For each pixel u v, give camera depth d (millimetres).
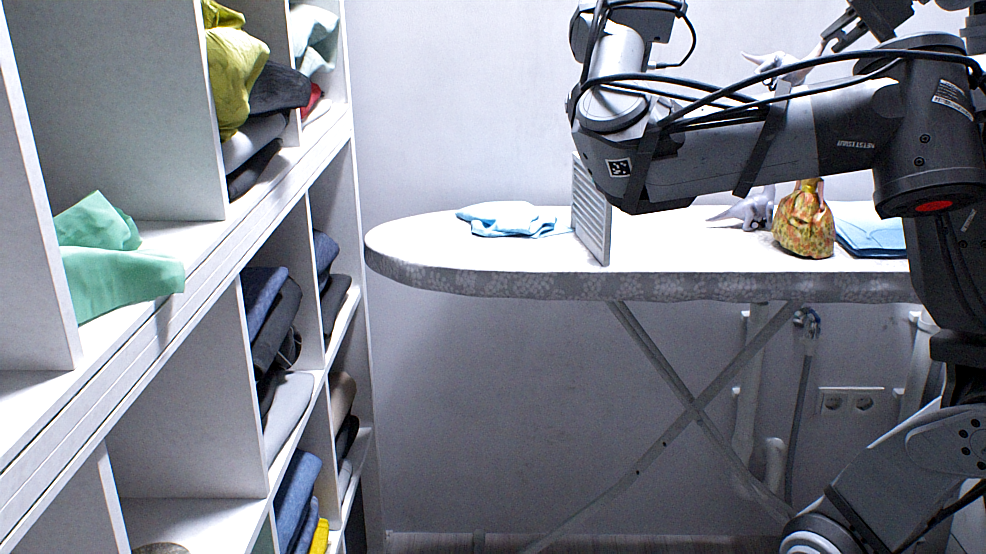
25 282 587
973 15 875
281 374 1335
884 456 1029
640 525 2074
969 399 940
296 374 1336
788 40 1603
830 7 1577
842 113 737
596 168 871
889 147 729
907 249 939
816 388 1906
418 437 1987
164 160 909
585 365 1898
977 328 897
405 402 1949
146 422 1046
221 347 1000
